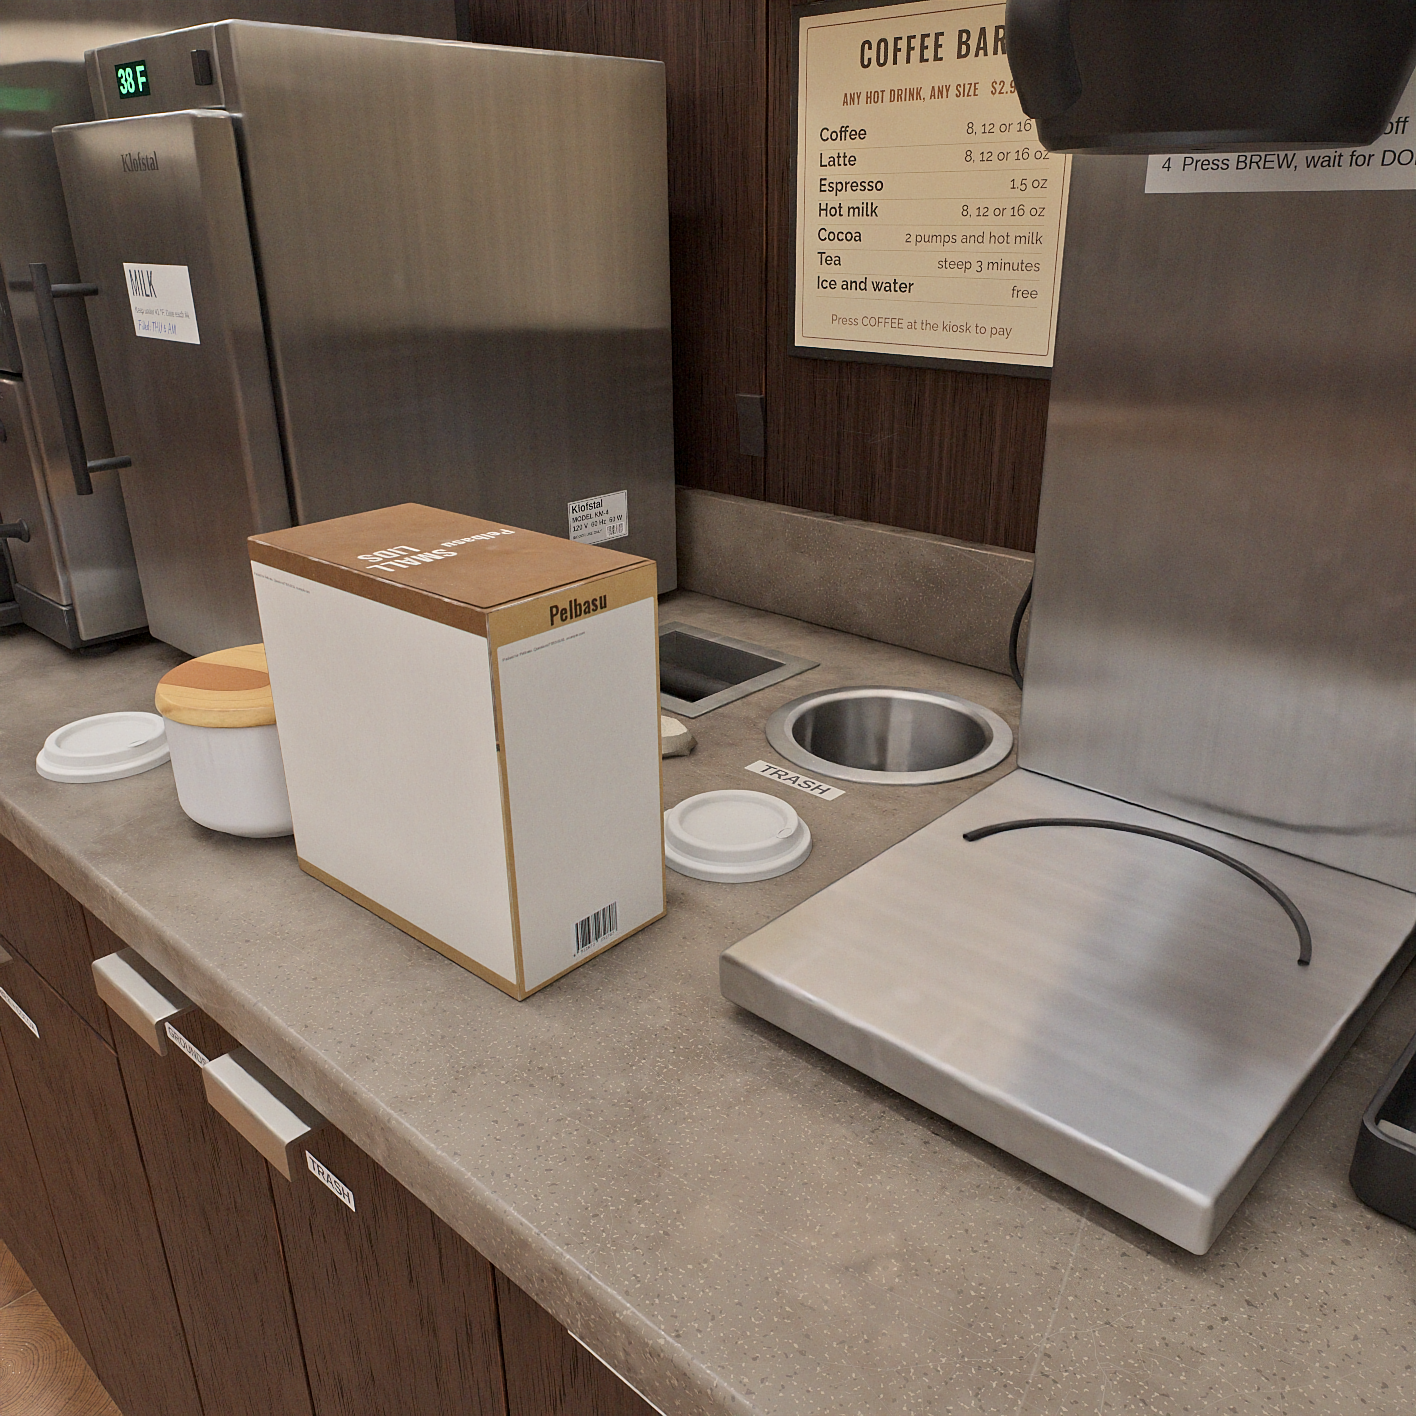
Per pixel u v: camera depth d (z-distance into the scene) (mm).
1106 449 656
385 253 878
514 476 1013
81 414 996
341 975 621
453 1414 625
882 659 1041
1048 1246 456
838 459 1082
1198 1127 462
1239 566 625
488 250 940
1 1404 1399
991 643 1001
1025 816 696
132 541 1019
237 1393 916
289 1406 829
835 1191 482
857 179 976
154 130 796
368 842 654
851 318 1017
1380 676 594
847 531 1070
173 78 827
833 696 957
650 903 656
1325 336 567
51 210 943
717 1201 478
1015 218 895
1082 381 654
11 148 913
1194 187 587
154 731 871
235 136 790
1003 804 710
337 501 900
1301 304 570
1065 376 660
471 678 544
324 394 871
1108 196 617
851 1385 403
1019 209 891
